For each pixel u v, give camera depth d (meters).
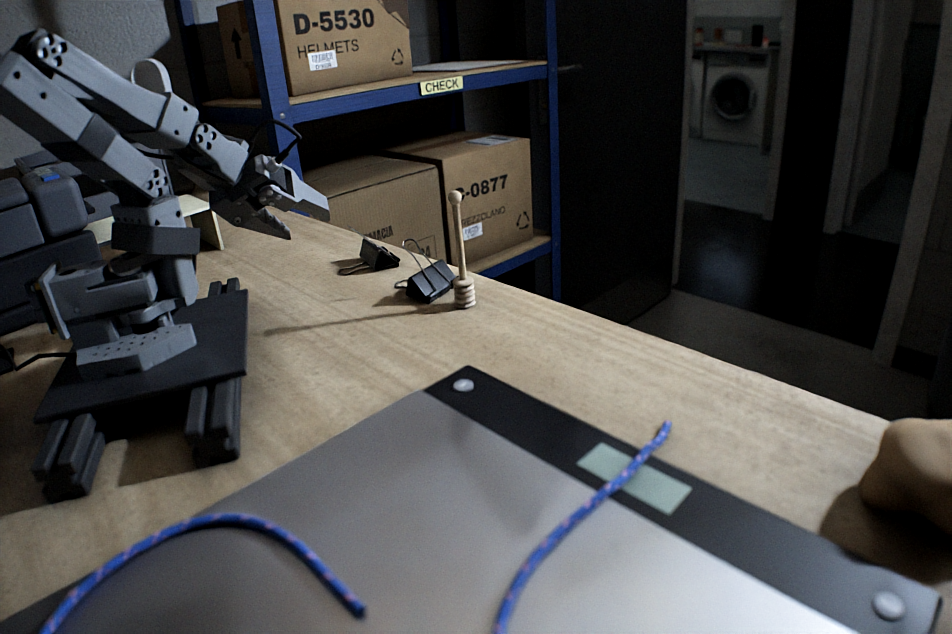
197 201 0.764
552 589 0.248
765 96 4.939
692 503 0.291
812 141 3.031
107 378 0.410
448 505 0.298
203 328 0.473
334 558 0.271
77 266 0.419
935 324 1.776
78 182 1.002
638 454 0.319
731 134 5.355
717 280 2.675
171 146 0.429
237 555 0.274
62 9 0.922
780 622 0.220
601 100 1.801
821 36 2.779
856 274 2.636
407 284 0.571
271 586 0.257
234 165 0.473
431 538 0.279
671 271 2.495
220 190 0.506
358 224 1.139
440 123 1.631
